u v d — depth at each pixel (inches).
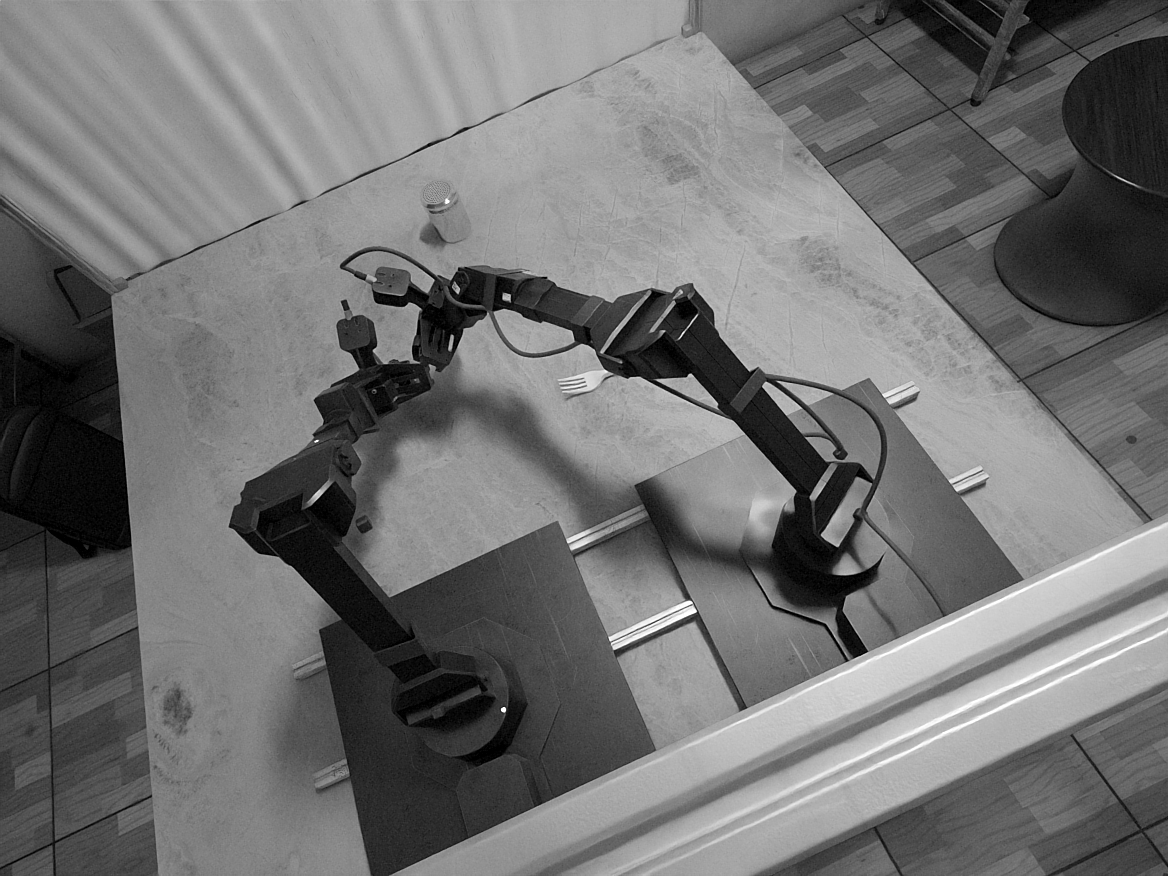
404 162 53.12
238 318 49.03
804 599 32.27
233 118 46.09
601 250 45.66
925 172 77.79
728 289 42.43
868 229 42.47
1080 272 63.88
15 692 70.05
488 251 47.47
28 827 63.72
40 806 64.38
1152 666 3.54
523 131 52.19
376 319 46.61
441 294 35.78
